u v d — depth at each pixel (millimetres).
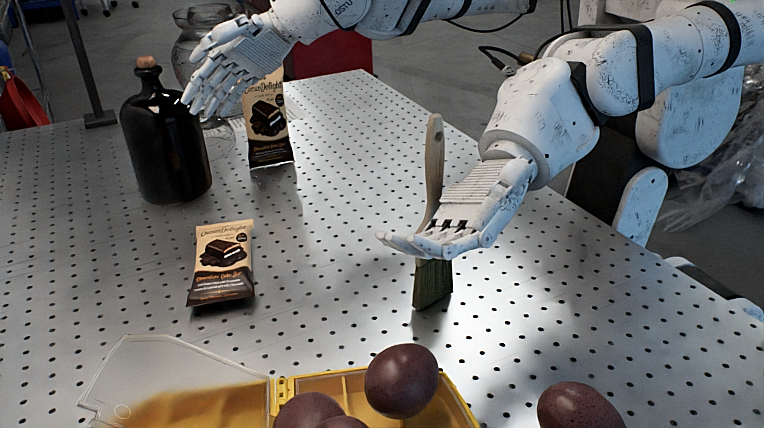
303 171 976
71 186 956
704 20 631
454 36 4791
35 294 714
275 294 699
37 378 595
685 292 678
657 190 927
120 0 6571
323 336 634
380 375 474
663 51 598
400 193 901
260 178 959
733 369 576
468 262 742
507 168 488
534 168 523
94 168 1011
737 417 527
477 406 547
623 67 580
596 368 582
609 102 585
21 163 1038
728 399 545
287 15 744
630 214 927
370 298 687
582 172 978
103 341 639
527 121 560
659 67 600
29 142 1118
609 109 590
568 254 750
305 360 604
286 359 607
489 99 3523
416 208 860
